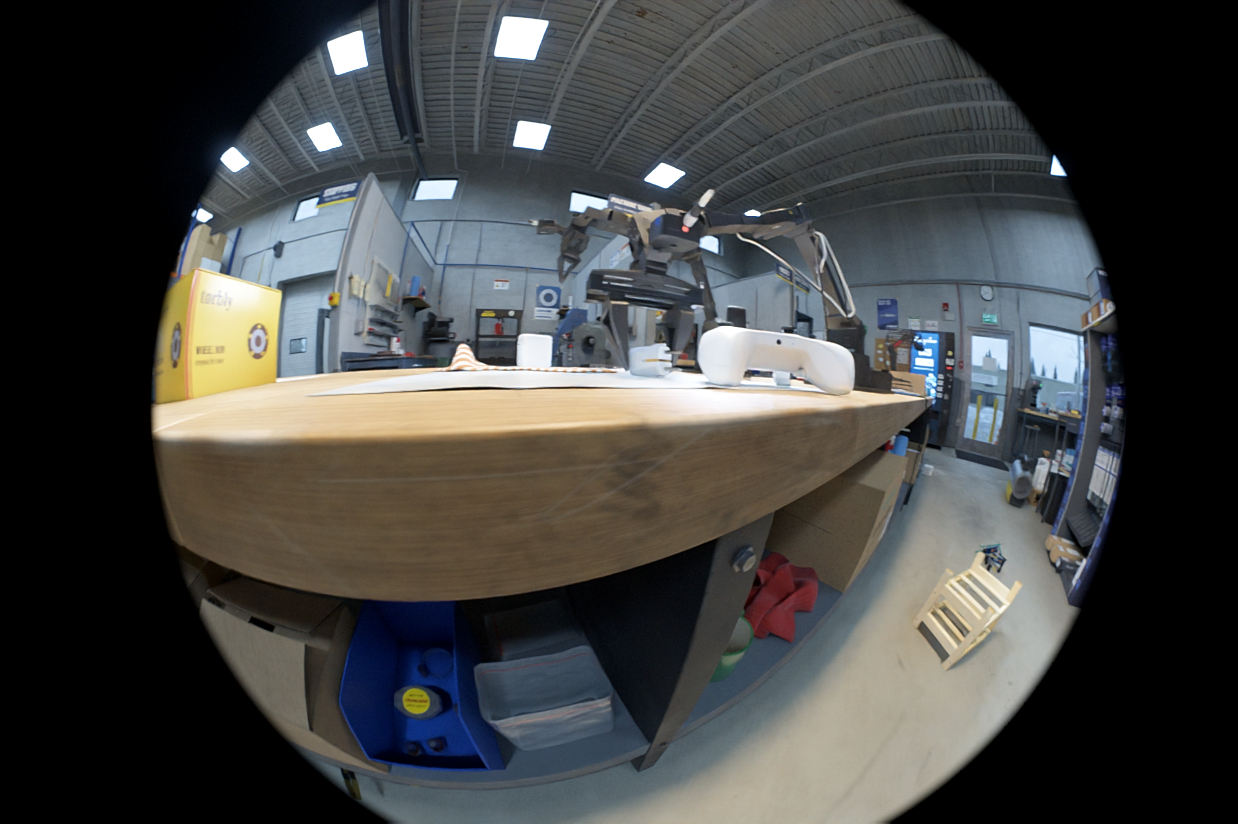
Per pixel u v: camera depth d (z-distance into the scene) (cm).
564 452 5.4
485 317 372.3
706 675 13.8
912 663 28.4
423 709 11.4
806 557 48.2
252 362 10.2
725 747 26.4
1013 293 113.2
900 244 295.8
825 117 184.4
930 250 244.1
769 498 9.5
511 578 5.2
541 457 5.2
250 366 9.9
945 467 181.7
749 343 21.3
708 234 38.6
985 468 152.0
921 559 73.5
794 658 50.2
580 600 34.0
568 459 5.5
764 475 9.0
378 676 11.7
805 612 36.3
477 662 22.8
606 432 5.8
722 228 36.5
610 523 6.2
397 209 263.7
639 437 6.2
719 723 33.9
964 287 203.4
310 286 219.9
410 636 22.3
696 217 21.7
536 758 11.5
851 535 39.7
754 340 21.5
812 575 42.5
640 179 461.2
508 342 419.8
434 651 22.7
